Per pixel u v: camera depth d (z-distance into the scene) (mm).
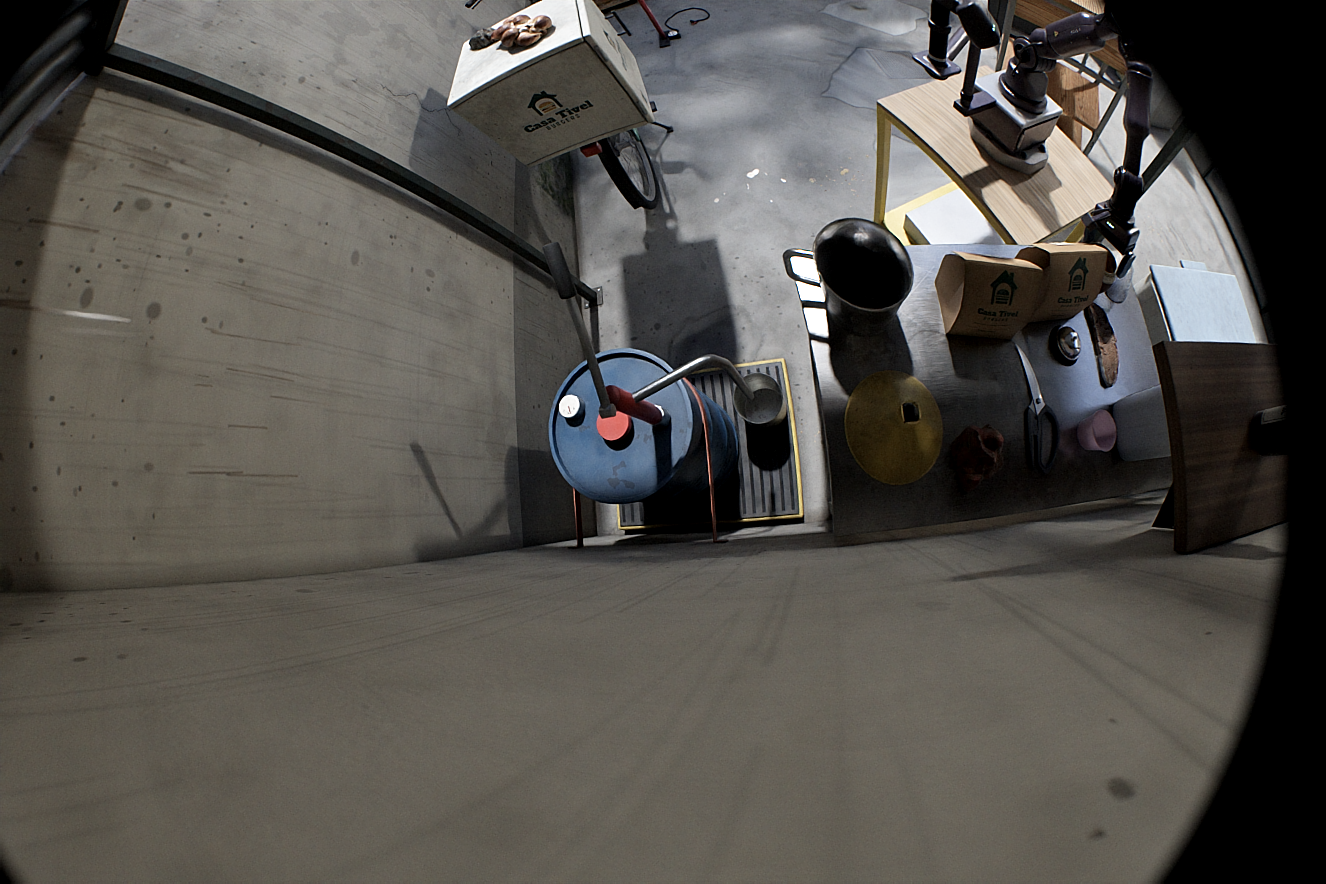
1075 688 81
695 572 648
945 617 231
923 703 136
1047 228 445
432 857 87
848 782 103
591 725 188
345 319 890
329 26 614
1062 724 68
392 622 406
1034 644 135
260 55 472
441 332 1178
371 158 816
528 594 566
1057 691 88
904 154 1172
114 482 405
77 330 312
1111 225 226
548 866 88
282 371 745
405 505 1036
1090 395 409
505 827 107
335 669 252
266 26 438
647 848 94
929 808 72
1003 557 339
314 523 804
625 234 1842
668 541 1283
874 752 115
